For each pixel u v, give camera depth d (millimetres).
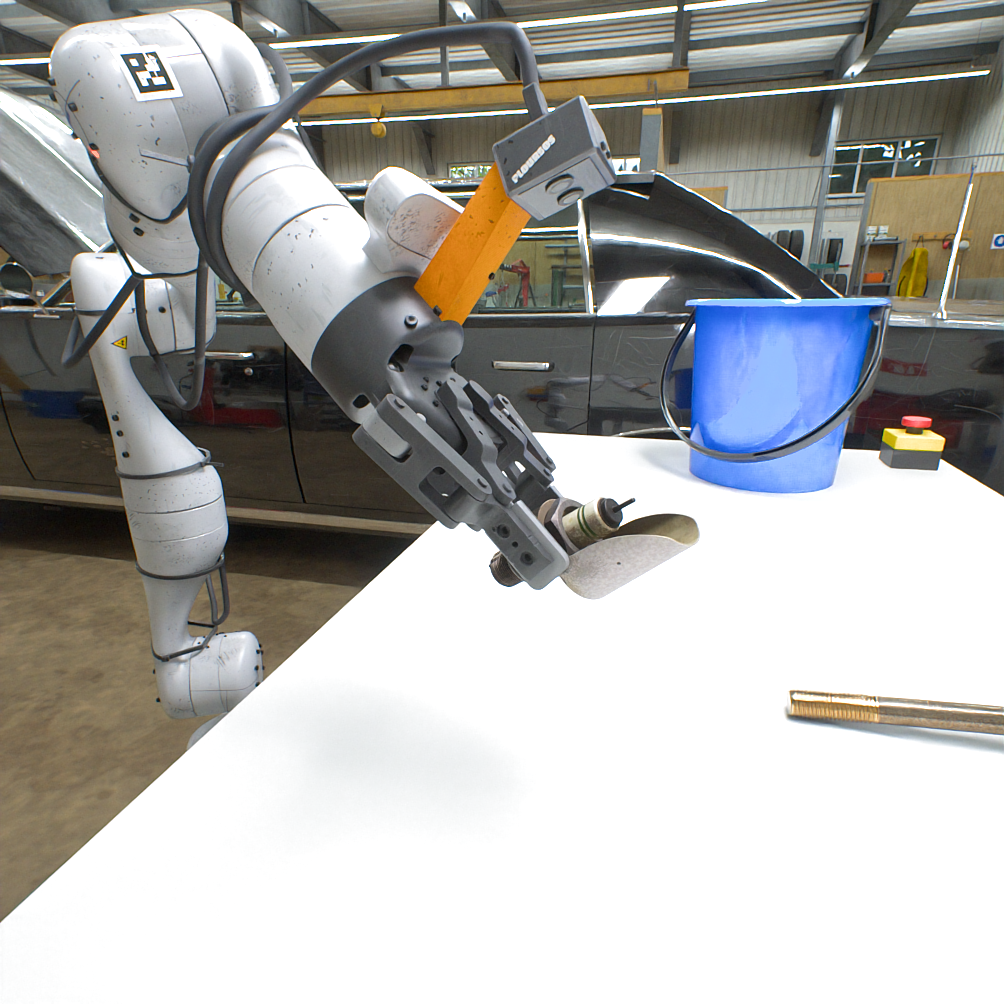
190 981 266
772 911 296
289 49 11086
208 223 305
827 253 12690
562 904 297
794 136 12779
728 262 1755
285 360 2051
